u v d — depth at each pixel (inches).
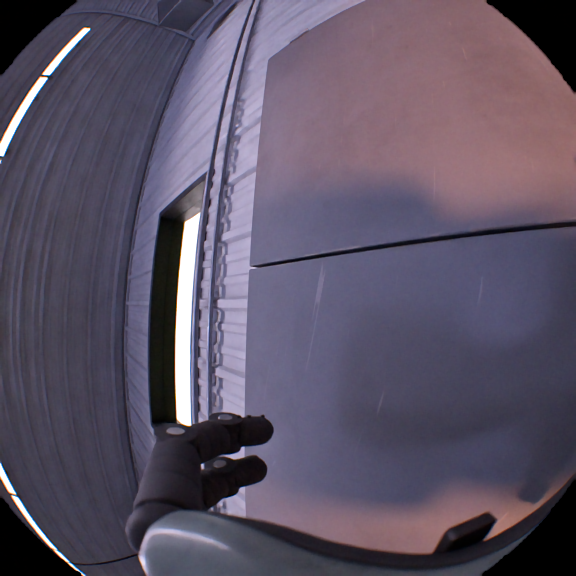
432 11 5.87
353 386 8.59
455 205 6.58
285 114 13.01
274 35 39.73
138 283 81.06
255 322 12.84
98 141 83.98
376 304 8.37
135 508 2.03
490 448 4.80
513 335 5.06
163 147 86.59
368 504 7.13
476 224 6.09
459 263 6.45
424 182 7.35
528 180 4.75
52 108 63.64
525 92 4.05
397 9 7.35
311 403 9.81
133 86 91.65
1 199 54.07
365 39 9.06
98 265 87.33
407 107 7.72
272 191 12.98
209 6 64.61
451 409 6.02
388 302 8.06
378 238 8.53
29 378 61.82
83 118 76.69
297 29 33.11
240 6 67.87
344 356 9.03
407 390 7.16
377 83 8.68
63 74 61.87
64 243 76.74
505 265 5.41
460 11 4.63
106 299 89.04
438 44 6.26
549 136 3.84
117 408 86.64
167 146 81.89
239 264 36.80
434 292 6.96
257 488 11.49
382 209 8.48
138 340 76.65
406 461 6.63
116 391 87.88
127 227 96.38
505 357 5.14
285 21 37.00
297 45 13.14
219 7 88.05
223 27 73.70
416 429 6.67
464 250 6.35
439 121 6.83
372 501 7.06
